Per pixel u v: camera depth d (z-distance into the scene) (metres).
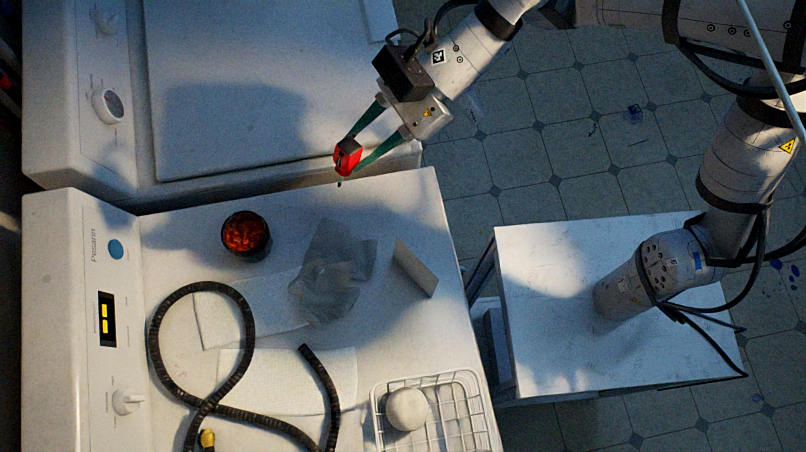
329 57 1.238
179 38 1.236
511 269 1.194
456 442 1.016
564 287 1.187
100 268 0.976
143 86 1.225
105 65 1.143
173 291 1.079
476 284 1.534
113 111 1.088
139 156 1.173
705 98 2.340
